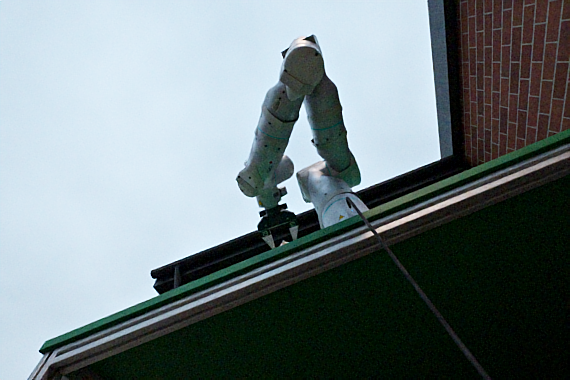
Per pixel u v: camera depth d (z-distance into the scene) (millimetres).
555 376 921
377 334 690
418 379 812
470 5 1978
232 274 543
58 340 568
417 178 2700
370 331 681
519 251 625
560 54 1539
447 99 2459
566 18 1448
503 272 650
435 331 718
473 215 559
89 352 528
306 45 590
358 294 617
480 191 487
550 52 1585
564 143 511
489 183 508
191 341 611
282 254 538
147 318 543
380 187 2676
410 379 806
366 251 509
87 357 542
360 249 511
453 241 584
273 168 807
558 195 566
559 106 1648
